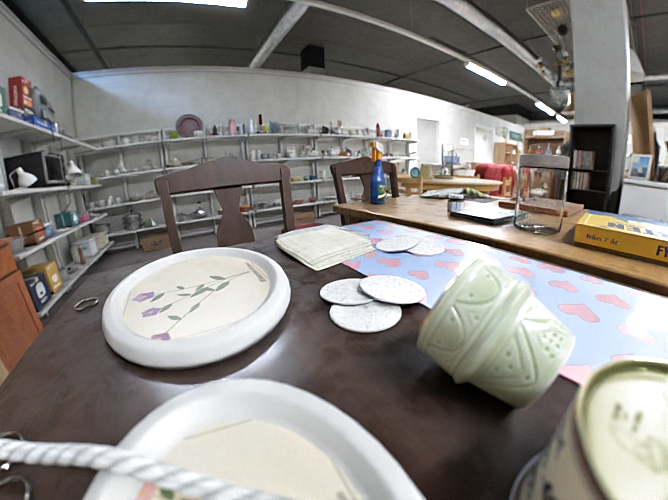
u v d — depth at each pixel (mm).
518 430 119
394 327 236
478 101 7947
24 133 1284
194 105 3419
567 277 296
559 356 109
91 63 3459
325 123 4584
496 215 611
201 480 88
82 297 305
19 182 1216
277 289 282
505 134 7988
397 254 427
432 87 7145
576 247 386
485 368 127
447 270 351
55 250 1860
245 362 197
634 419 57
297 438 124
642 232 311
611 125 1160
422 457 115
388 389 165
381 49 4758
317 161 4565
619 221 395
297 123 4321
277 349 213
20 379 146
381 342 216
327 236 492
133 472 83
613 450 50
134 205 3341
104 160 2969
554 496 56
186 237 3858
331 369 188
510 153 7755
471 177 3899
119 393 154
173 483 84
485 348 124
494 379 125
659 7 1659
